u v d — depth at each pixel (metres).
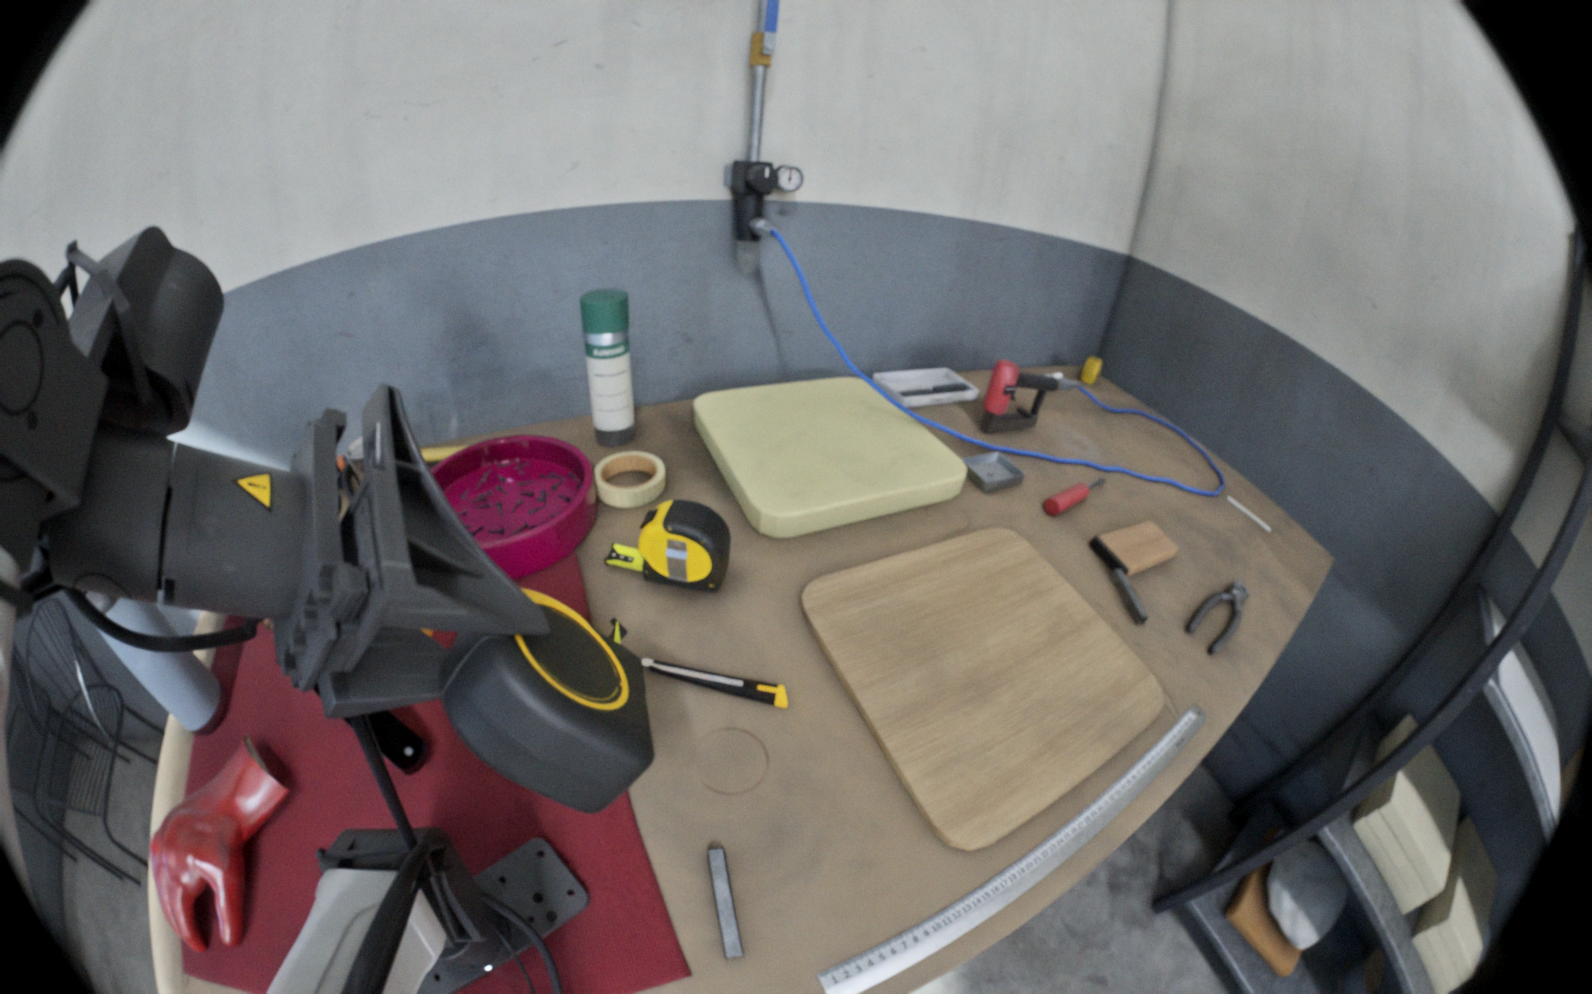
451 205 0.607
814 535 0.664
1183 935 0.737
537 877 0.302
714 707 0.461
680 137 0.688
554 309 0.782
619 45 0.557
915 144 0.827
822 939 0.297
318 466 0.138
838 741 0.441
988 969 0.786
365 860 0.184
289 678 0.390
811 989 0.263
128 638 0.088
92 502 0.054
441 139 0.538
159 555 0.084
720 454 0.738
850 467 0.721
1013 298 1.151
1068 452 0.900
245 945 0.152
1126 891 0.888
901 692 0.473
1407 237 0.408
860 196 0.862
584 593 0.553
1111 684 0.478
